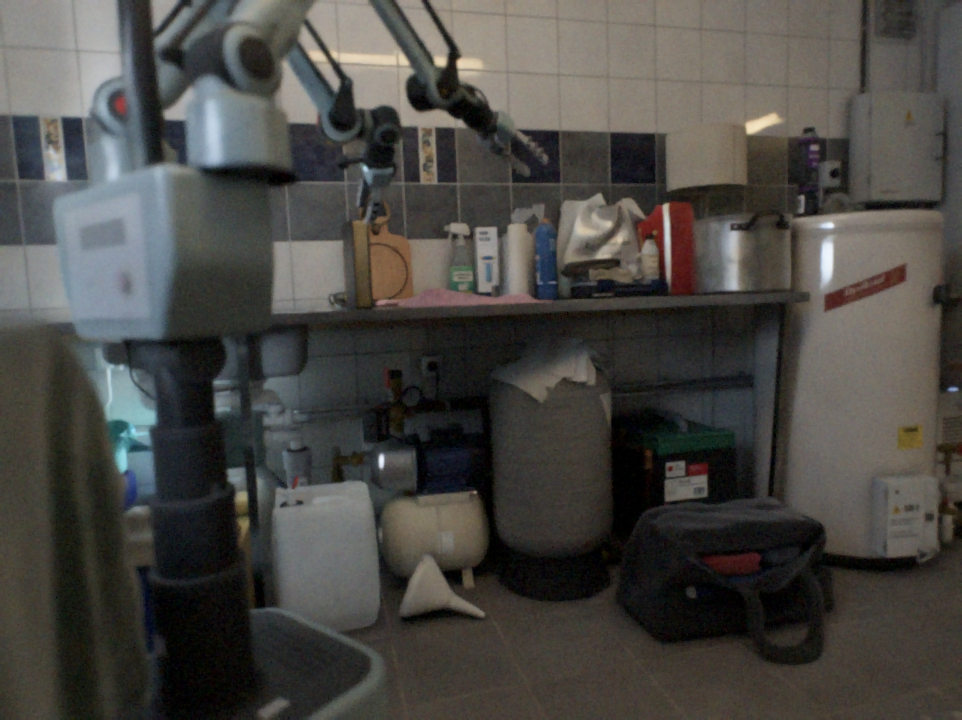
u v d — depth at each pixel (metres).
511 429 1.921
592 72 2.360
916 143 2.599
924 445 2.021
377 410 1.920
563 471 1.881
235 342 1.643
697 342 2.562
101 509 0.769
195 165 0.923
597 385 1.910
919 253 1.946
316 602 1.758
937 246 1.984
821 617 1.662
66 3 1.933
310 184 2.149
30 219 1.957
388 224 2.224
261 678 1.176
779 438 2.078
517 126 2.307
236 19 0.945
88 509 0.753
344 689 1.143
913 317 1.960
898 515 1.951
